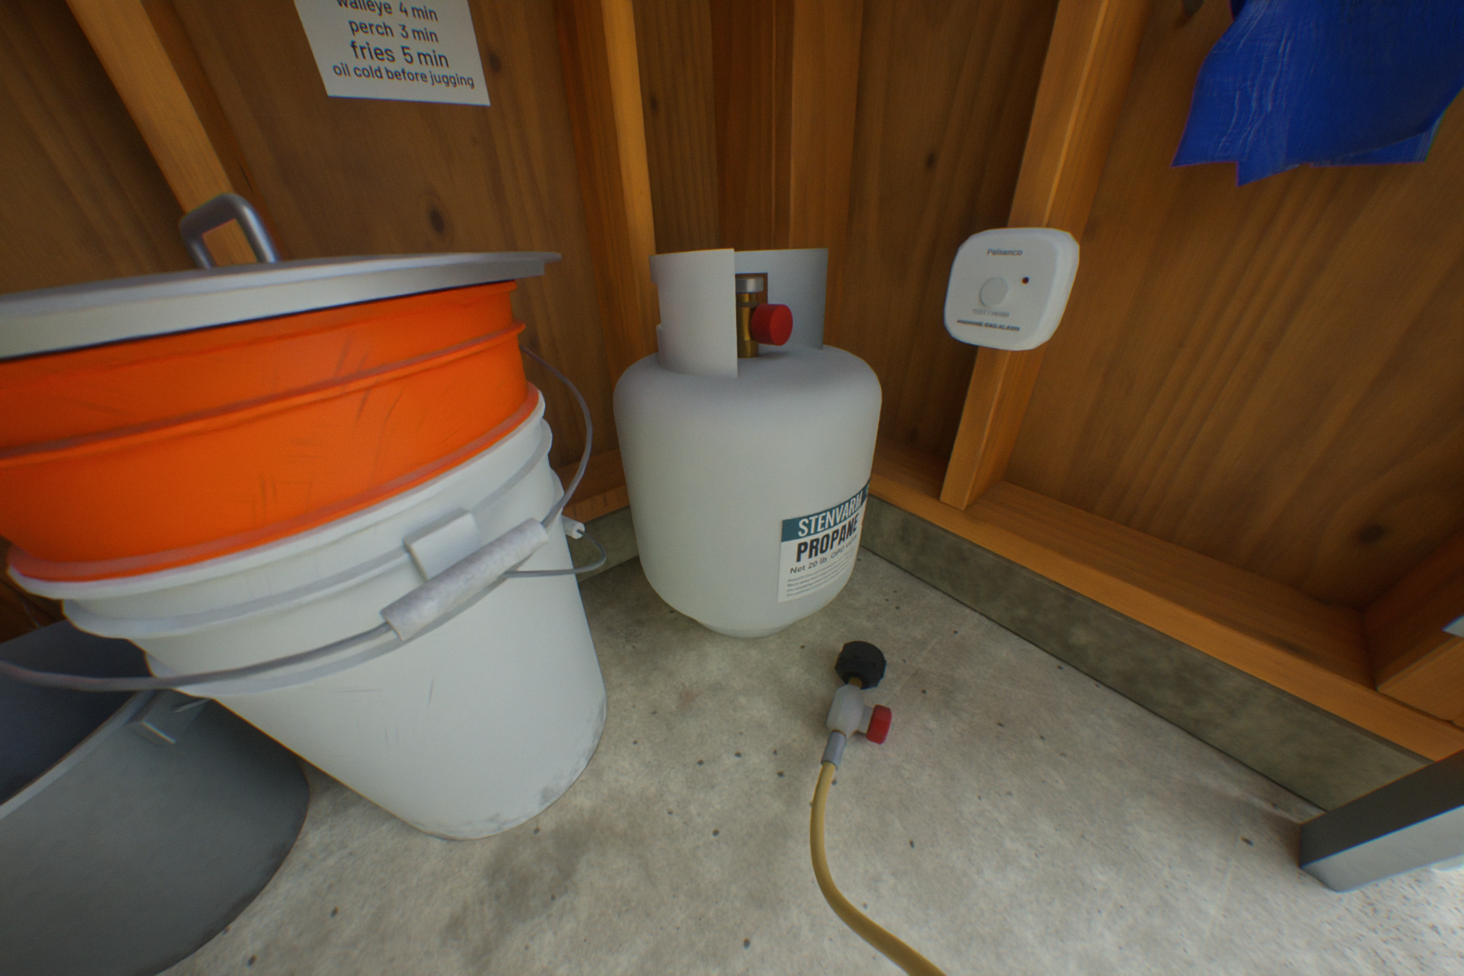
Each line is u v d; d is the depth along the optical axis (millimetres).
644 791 399
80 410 114
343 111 373
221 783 289
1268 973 244
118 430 120
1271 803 329
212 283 95
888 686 483
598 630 589
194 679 138
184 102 247
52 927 206
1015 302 366
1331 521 337
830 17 465
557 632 333
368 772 260
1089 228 407
